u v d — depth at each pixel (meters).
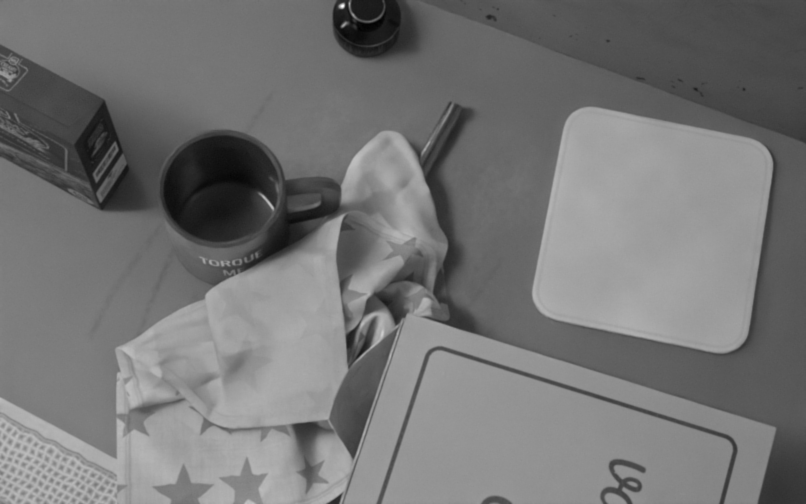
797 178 1.196
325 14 1.221
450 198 1.180
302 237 1.167
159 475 1.107
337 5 1.197
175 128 1.189
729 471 1.050
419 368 1.063
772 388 1.146
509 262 1.167
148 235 1.163
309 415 1.091
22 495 1.100
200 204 1.165
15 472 1.105
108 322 1.142
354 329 1.118
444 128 1.183
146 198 1.171
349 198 1.142
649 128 1.198
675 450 1.053
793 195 1.191
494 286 1.161
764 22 1.484
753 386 1.146
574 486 1.044
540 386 1.063
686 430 1.058
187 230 1.158
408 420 1.052
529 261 1.168
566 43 1.669
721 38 1.540
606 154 1.190
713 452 1.054
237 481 1.110
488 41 1.220
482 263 1.166
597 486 1.044
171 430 1.118
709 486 1.047
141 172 1.177
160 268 1.156
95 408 1.123
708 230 1.175
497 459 1.047
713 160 1.192
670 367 1.148
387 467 1.043
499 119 1.201
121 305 1.146
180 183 1.126
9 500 1.099
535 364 1.067
